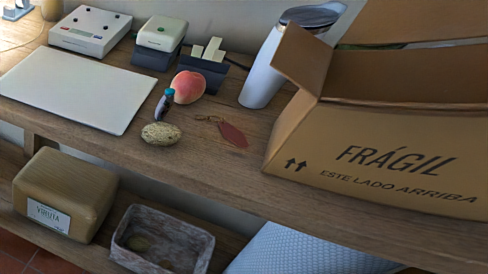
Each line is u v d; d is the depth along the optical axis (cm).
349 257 90.0
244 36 105.6
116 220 152.7
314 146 66.5
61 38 107.1
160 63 99.3
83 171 140.9
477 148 60.2
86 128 83.5
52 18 120.8
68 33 106.6
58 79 95.6
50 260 164.0
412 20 71.6
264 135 82.5
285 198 69.5
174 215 155.3
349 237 65.6
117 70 99.1
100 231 148.4
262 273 109.0
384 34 71.6
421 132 60.3
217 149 79.0
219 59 86.4
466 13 70.4
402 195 66.6
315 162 68.2
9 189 163.8
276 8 99.2
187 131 83.2
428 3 72.2
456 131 59.4
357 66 73.4
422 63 71.1
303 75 64.0
